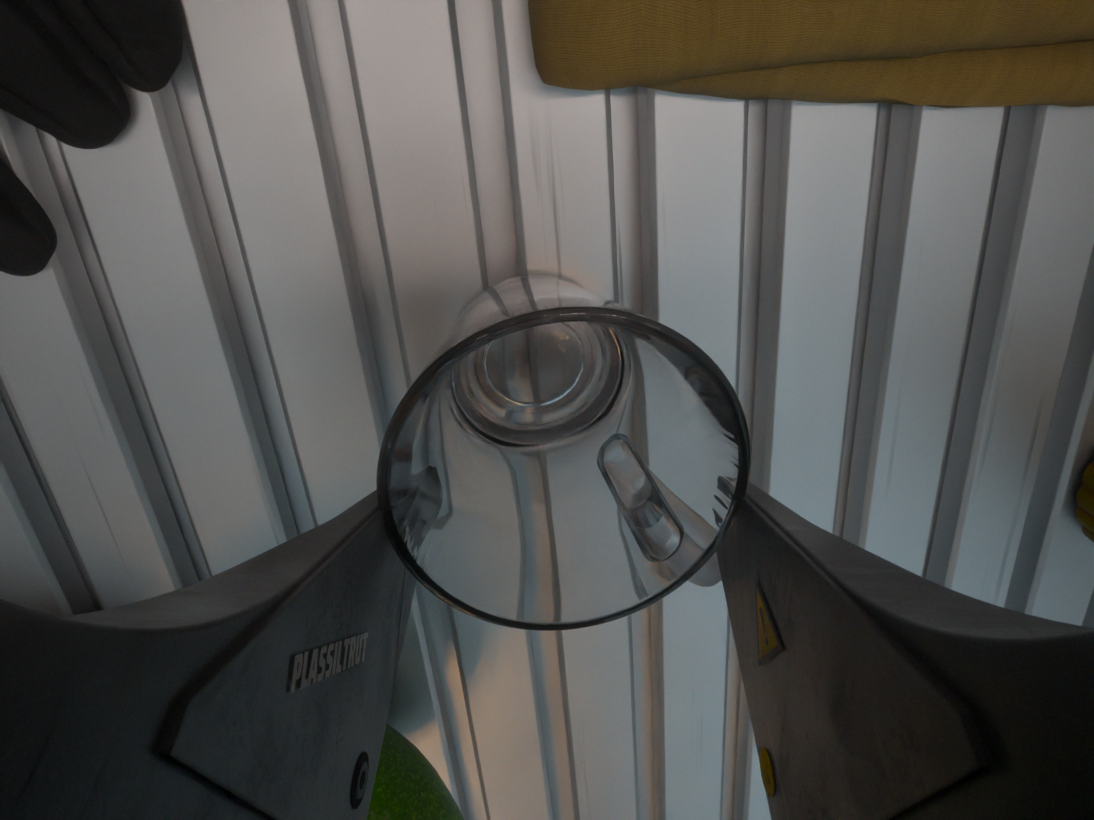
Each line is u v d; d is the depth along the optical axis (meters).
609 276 0.173
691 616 0.221
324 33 0.155
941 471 0.209
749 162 0.177
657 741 0.250
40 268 0.153
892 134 0.174
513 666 0.222
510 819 0.252
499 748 0.236
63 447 0.176
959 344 0.191
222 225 0.169
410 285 0.168
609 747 0.242
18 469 0.183
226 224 0.169
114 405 0.174
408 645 0.214
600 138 0.159
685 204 0.167
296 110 0.150
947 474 0.221
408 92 0.151
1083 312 0.200
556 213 0.165
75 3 0.132
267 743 0.080
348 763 0.108
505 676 0.223
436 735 0.231
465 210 0.162
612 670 0.227
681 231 0.170
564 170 0.161
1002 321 0.190
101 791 0.054
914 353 0.191
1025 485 0.214
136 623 0.066
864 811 0.081
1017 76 0.152
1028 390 0.200
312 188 0.157
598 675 0.227
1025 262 0.183
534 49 0.138
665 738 0.243
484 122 0.166
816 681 0.095
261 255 0.162
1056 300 0.189
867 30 0.134
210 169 0.164
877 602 0.080
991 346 0.194
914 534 0.217
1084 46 0.153
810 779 0.099
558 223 0.166
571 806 0.271
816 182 0.168
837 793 0.089
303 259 0.163
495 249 0.179
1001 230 0.185
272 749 0.081
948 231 0.177
